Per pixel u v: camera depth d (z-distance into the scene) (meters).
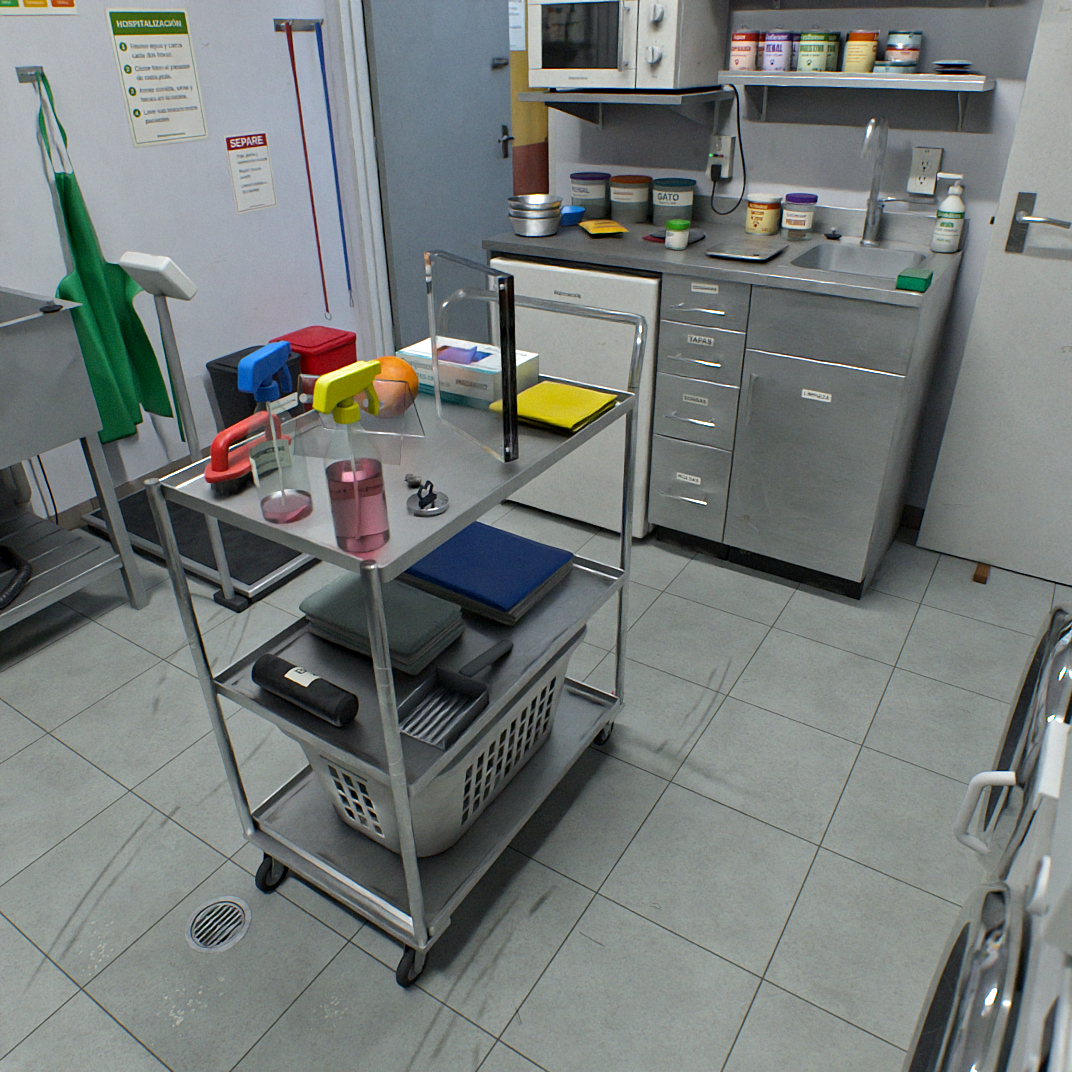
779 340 2.117
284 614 2.372
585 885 1.592
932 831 1.683
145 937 1.500
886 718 1.972
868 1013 1.363
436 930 1.357
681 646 2.223
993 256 2.163
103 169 2.569
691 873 1.611
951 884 1.573
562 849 1.665
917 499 2.692
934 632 2.256
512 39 4.062
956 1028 0.720
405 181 3.537
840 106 2.317
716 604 2.386
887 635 2.249
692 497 2.468
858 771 1.829
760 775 1.826
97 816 1.744
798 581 2.474
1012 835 1.143
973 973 0.750
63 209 2.483
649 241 2.402
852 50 2.091
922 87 2.006
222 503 1.175
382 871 1.461
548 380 1.545
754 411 2.240
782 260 2.178
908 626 2.282
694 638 2.252
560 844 1.676
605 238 2.446
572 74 2.312
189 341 3.005
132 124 2.604
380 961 1.460
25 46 2.281
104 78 2.492
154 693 2.084
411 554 1.024
